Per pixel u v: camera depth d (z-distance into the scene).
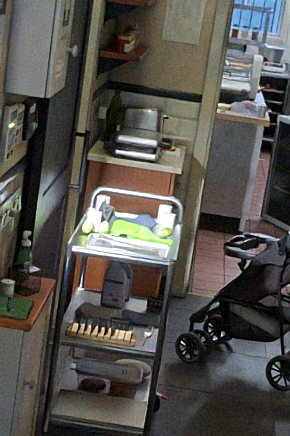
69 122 4.304
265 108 7.948
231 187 8.082
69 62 4.023
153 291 5.681
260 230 8.466
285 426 4.807
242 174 8.054
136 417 4.164
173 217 4.324
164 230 4.254
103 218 4.256
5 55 3.022
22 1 3.013
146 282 5.672
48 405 4.042
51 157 3.931
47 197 3.918
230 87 8.522
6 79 3.065
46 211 3.951
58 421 4.075
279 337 5.276
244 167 8.041
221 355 5.570
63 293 3.940
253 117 7.949
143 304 4.556
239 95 9.017
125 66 6.171
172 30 6.105
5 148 3.127
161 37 6.120
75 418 4.091
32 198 3.678
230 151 8.021
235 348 5.705
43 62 3.047
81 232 4.165
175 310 6.185
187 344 5.378
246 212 8.116
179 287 6.427
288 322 5.552
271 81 12.622
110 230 4.248
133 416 4.169
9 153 3.162
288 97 12.614
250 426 4.749
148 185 5.555
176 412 4.778
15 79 3.063
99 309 4.389
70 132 4.389
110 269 4.436
